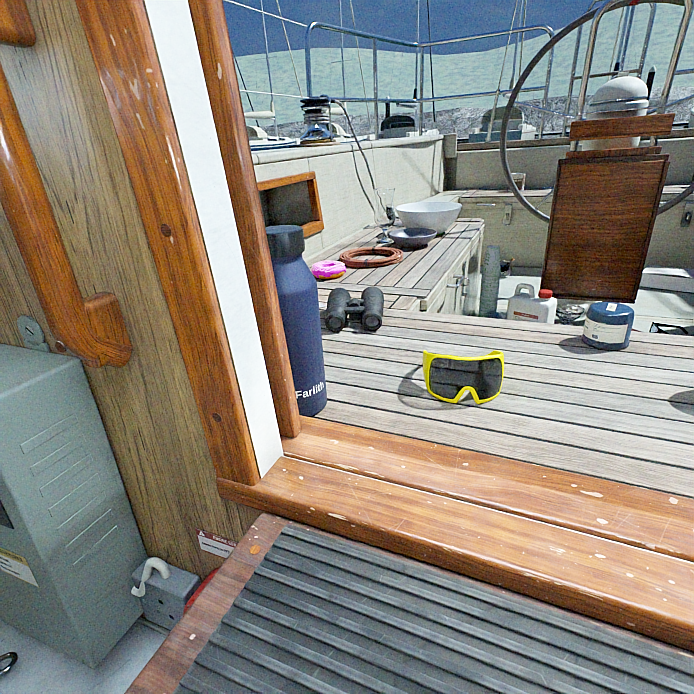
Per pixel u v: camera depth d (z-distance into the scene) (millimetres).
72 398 455
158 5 287
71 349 373
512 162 2879
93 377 466
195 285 341
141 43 278
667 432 587
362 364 805
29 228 328
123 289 393
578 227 1834
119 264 382
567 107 2781
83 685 594
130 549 550
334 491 404
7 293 464
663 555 335
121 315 405
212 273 345
